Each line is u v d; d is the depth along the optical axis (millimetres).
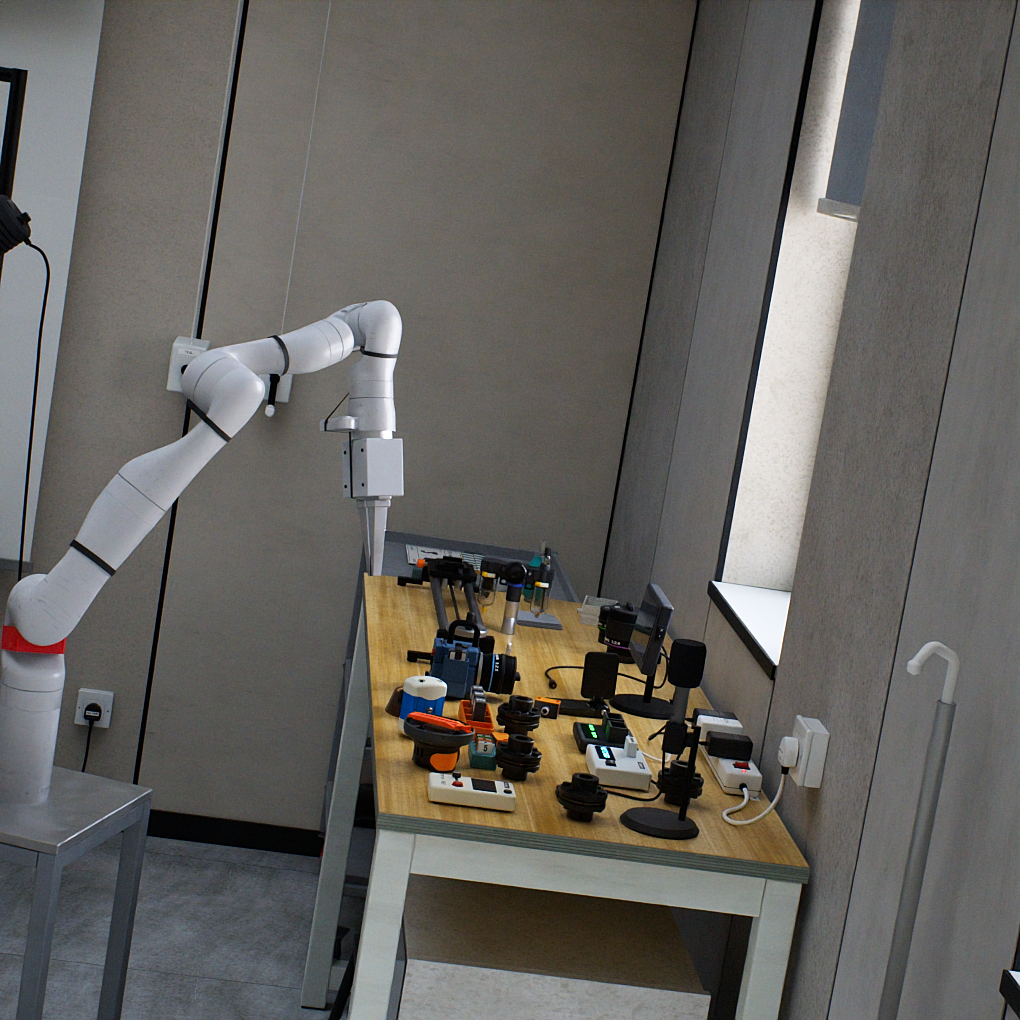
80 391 5593
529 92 5588
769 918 3293
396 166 5584
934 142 3249
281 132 5546
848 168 4100
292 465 5669
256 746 5767
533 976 3383
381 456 3723
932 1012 2690
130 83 5495
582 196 5638
